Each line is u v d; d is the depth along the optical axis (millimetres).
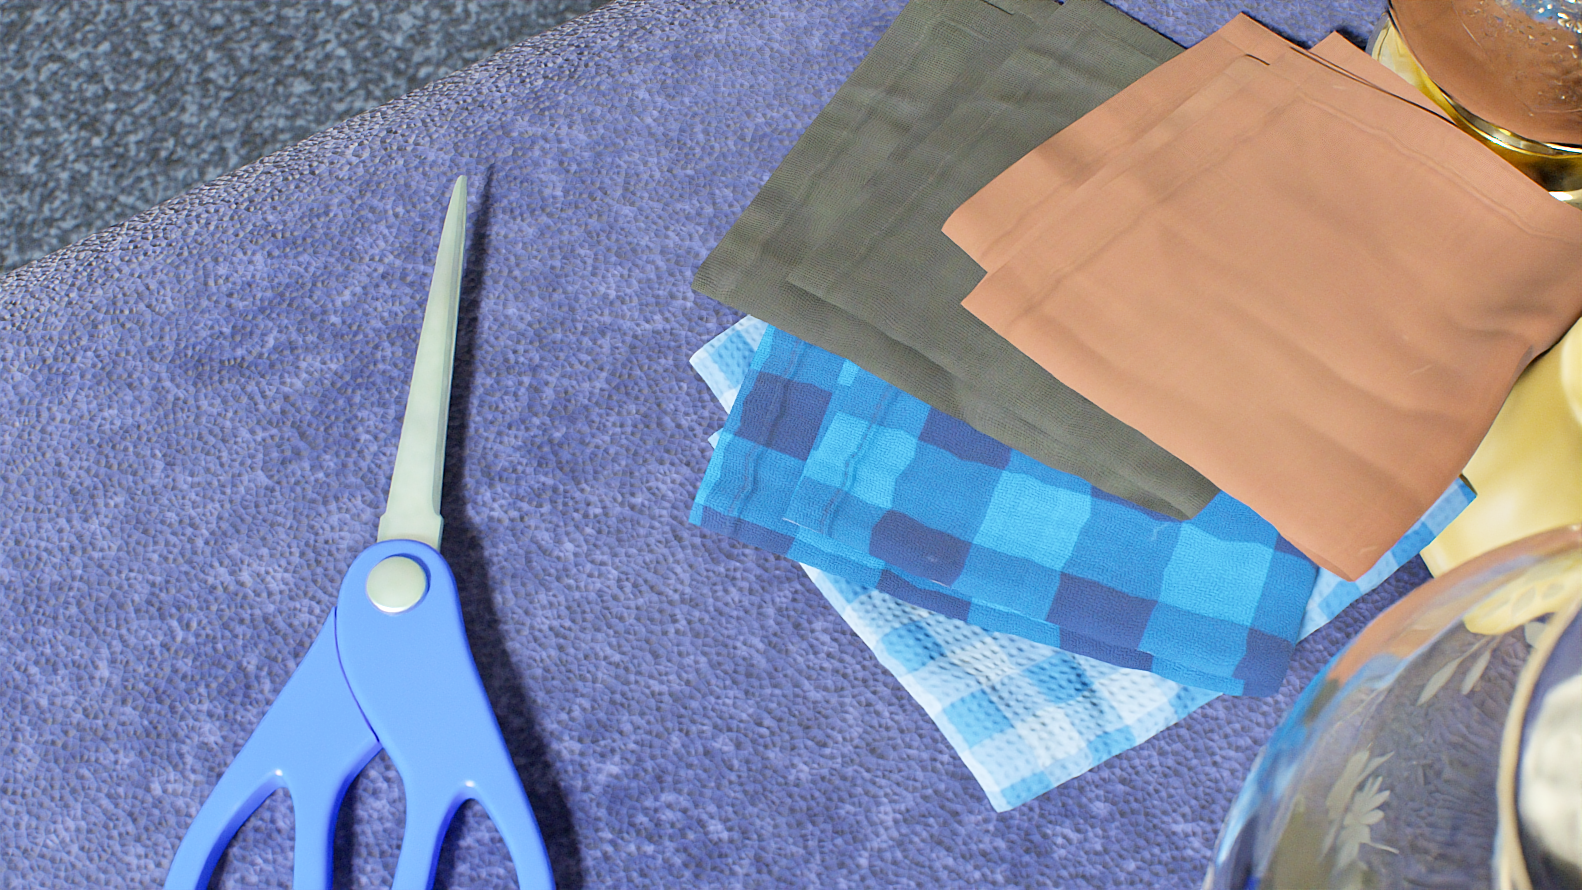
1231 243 466
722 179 492
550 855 409
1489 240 468
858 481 440
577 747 420
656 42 513
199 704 422
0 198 1283
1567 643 211
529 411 459
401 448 442
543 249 481
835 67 509
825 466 441
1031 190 476
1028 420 446
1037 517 437
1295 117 494
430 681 414
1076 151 485
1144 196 474
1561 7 406
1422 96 488
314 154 500
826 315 464
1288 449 433
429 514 435
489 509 447
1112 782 418
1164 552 431
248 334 468
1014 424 448
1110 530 434
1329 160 485
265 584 436
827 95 505
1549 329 433
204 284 474
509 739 421
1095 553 431
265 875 405
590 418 459
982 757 409
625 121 500
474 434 456
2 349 465
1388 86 494
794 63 509
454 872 406
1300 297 455
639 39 515
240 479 449
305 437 454
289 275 476
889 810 412
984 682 417
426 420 446
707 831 412
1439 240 468
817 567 431
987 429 448
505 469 452
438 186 489
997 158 485
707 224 485
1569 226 465
